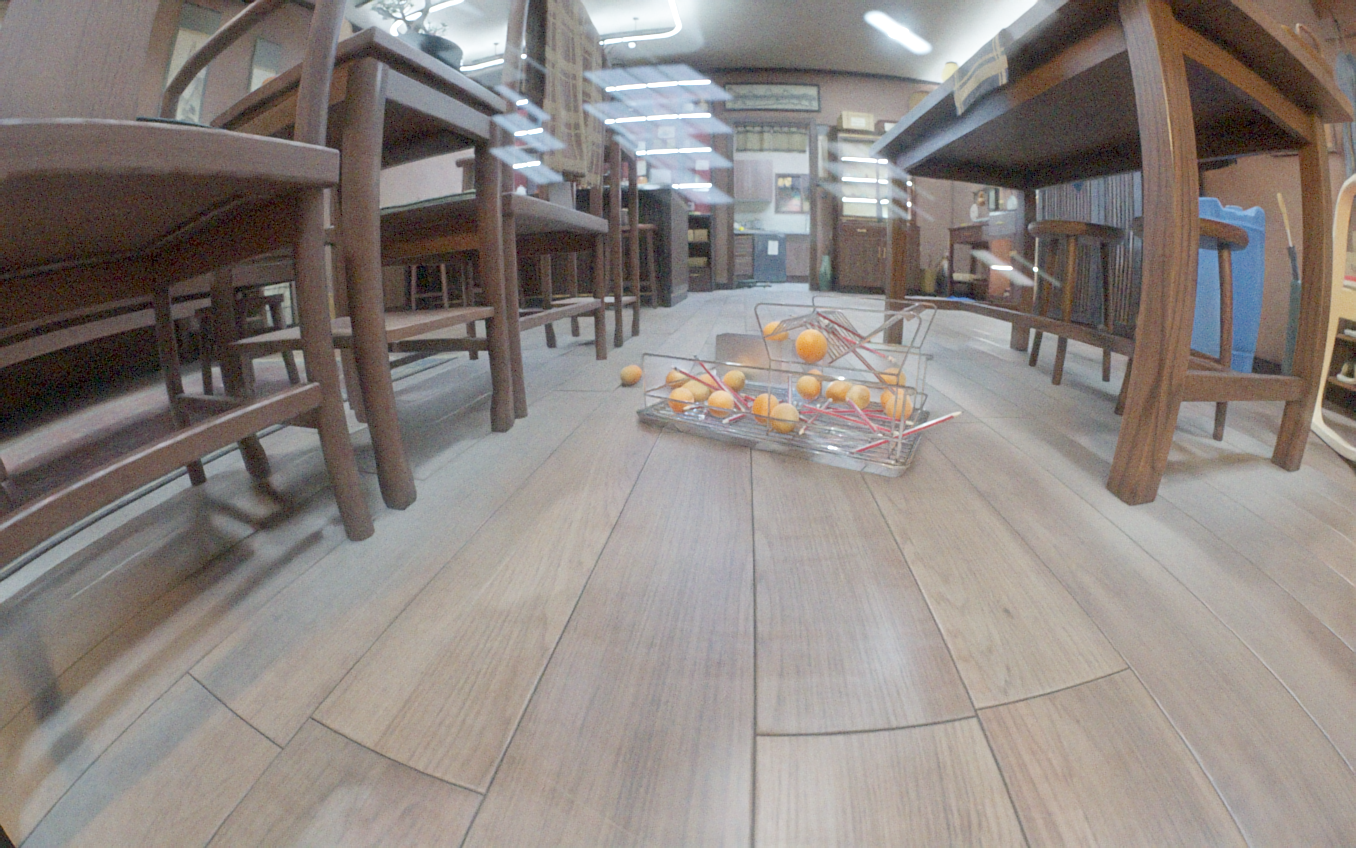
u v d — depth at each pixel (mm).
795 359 1362
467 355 1511
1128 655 226
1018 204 1443
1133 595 287
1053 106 751
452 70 495
